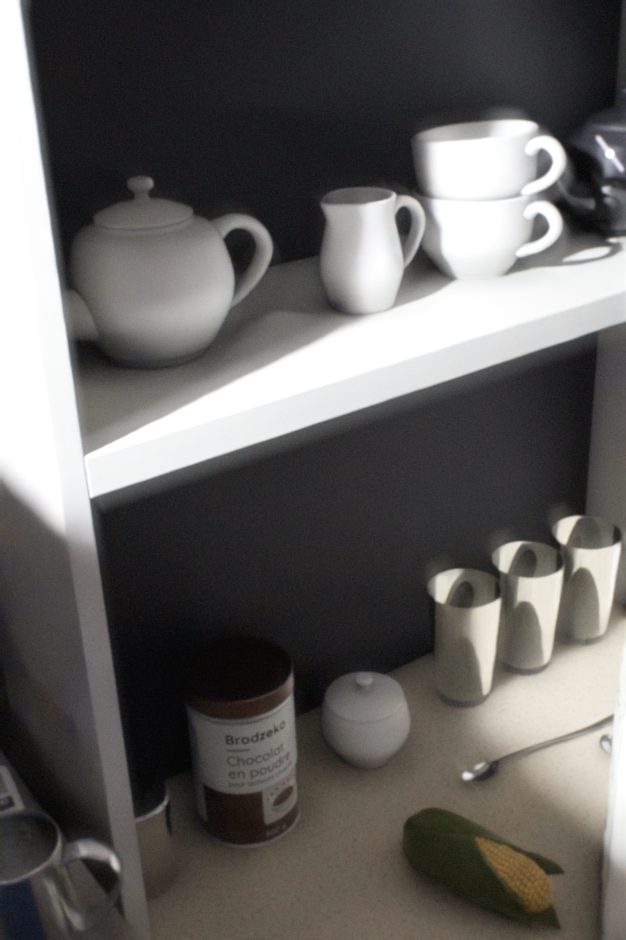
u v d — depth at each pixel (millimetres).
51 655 798
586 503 1403
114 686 759
